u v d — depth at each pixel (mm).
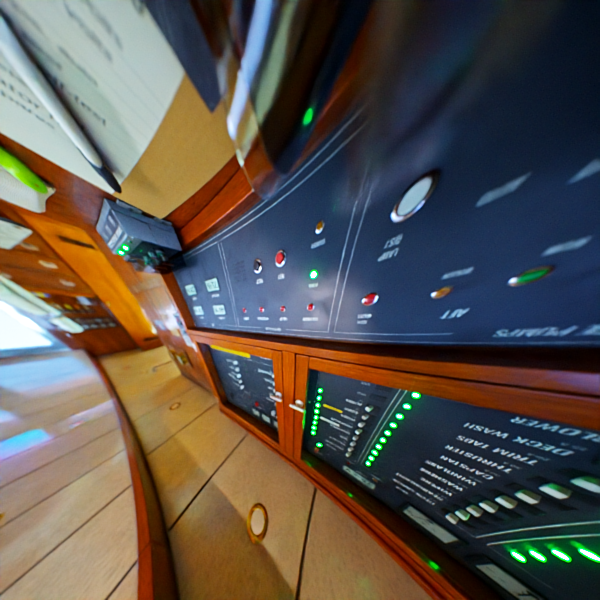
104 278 2722
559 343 185
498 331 193
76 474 875
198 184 278
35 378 2081
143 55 175
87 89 196
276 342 347
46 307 1798
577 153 153
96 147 241
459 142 167
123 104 200
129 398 1627
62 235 2457
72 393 1724
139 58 176
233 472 812
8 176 300
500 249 173
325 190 217
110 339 3222
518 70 154
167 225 391
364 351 244
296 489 716
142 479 758
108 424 1201
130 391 1761
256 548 595
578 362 172
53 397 1688
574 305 174
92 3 160
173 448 997
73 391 1757
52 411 1495
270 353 381
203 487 785
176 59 175
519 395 181
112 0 158
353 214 209
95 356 3139
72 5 162
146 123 211
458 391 199
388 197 191
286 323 352
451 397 206
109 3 159
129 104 200
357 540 595
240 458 873
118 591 517
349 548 583
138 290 1288
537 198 161
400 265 203
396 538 429
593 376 161
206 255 416
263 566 567
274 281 319
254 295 373
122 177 275
